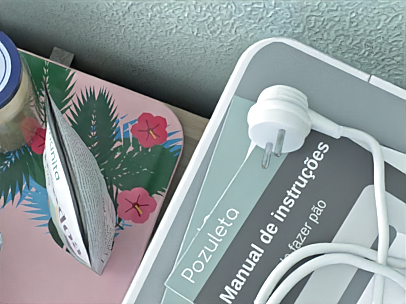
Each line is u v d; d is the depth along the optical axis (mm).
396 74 644
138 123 843
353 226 525
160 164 830
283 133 499
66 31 834
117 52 840
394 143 548
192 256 514
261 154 531
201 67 792
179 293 509
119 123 841
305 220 524
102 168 830
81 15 772
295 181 529
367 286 517
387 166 535
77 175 649
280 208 524
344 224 525
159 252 519
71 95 842
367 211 528
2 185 817
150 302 512
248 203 524
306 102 513
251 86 548
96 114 841
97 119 840
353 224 525
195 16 676
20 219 812
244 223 521
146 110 838
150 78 886
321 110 548
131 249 807
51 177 676
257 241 519
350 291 516
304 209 525
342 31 604
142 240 804
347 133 521
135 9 708
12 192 817
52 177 668
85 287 804
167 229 523
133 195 827
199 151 536
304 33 631
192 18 682
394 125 551
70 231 666
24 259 804
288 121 496
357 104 552
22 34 898
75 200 626
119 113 842
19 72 670
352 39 611
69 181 613
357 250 515
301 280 515
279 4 598
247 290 512
